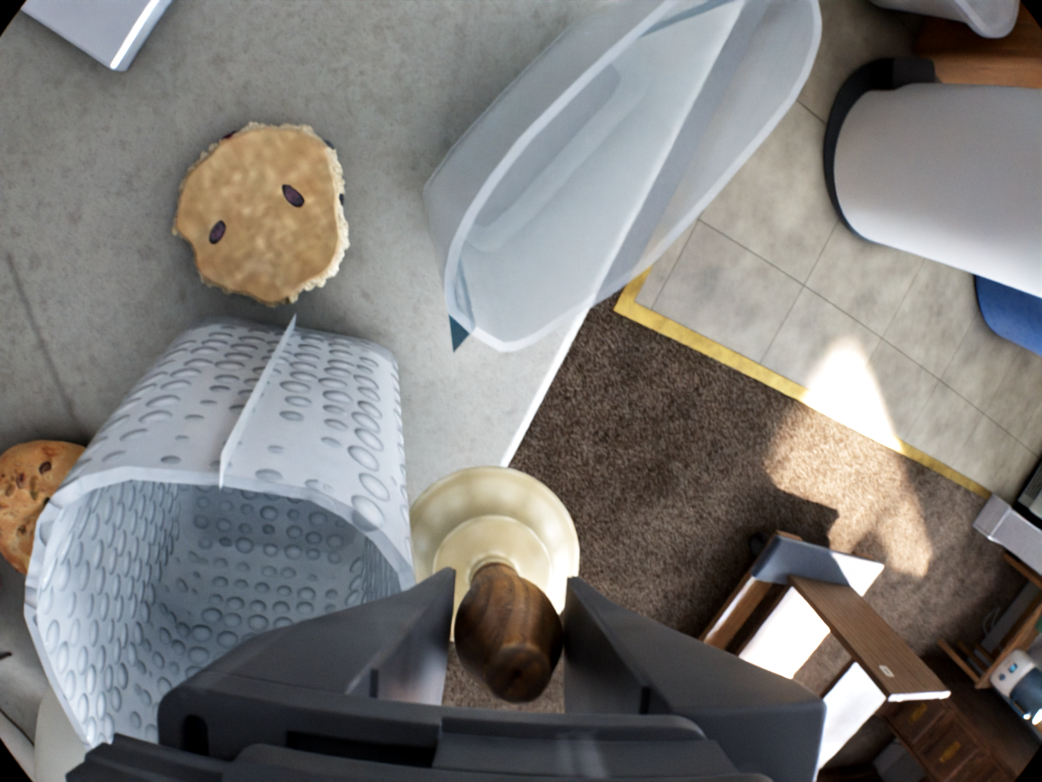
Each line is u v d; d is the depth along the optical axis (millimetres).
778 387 1267
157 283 233
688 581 1457
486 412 294
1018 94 698
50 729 198
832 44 978
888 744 2391
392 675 76
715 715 61
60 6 165
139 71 197
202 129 213
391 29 215
